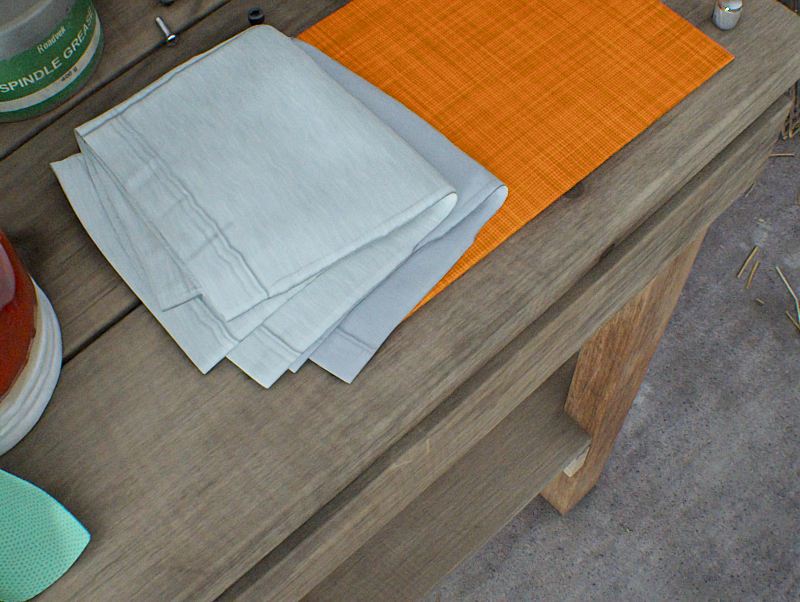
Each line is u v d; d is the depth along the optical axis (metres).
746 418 1.308
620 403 0.963
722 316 1.382
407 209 0.459
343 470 0.438
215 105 0.494
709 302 1.394
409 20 0.546
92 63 0.536
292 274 0.451
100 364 0.456
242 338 0.450
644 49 0.530
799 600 1.187
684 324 1.379
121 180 0.480
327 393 0.445
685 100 0.515
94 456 0.435
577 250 0.475
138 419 0.443
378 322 0.455
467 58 0.531
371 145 0.474
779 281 1.405
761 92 0.520
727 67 0.526
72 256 0.485
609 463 1.289
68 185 0.482
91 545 0.415
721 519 1.244
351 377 0.446
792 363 1.343
